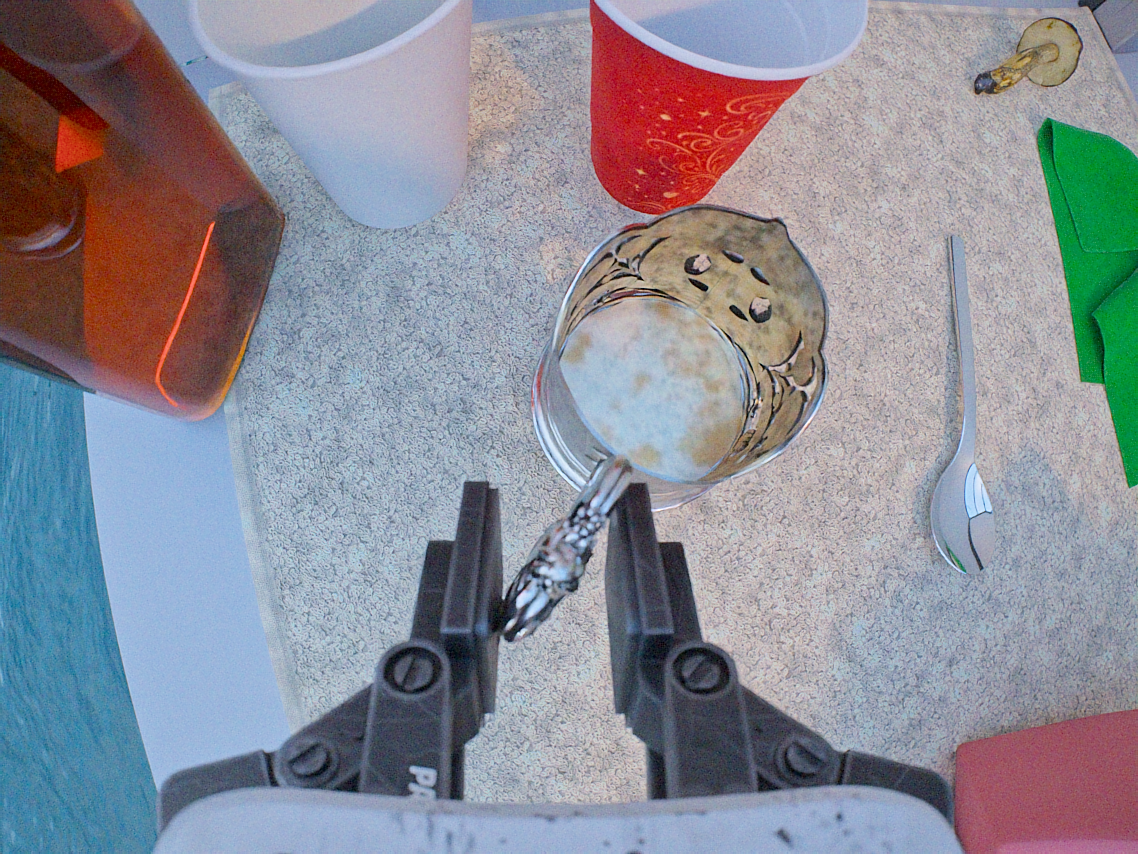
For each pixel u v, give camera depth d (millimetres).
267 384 222
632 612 104
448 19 138
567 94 249
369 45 206
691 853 59
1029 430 240
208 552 215
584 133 247
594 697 212
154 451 219
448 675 94
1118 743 171
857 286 244
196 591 212
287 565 212
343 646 209
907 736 215
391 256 233
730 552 223
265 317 226
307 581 212
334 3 181
